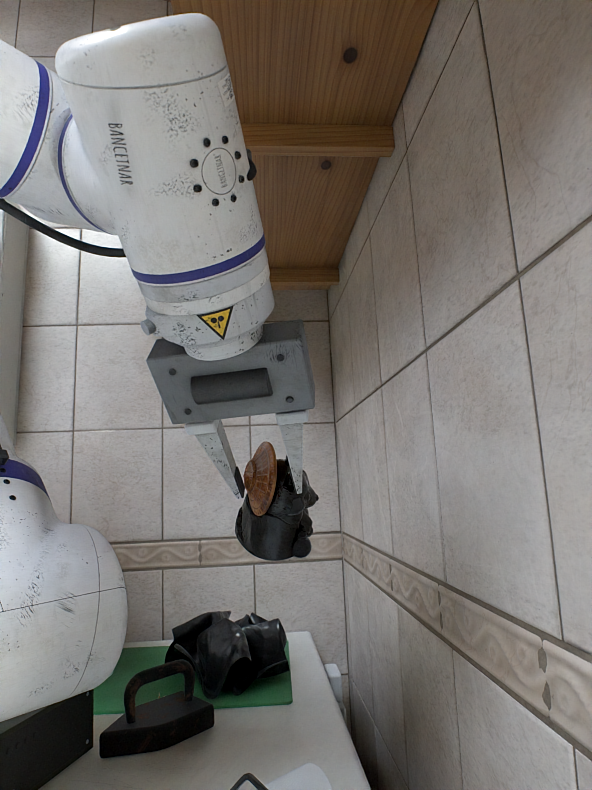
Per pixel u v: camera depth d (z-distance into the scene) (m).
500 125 0.386
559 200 0.316
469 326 0.456
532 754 0.362
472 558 0.462
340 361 1.126
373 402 0.829
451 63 0.473
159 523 1.146
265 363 0.405
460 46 0.451
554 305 0.326
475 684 0.460
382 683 0.815
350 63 0.564
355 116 0.649
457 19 0.455
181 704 0.666
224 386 0.408
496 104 0.391
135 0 1.392
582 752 0.307
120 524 1.138
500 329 0.399
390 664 0.762
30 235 1.242
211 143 0.292
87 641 0.415
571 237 0.307
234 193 0.315
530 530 0.362
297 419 0.444
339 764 0.559
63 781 0.541
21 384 1.175
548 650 0.341
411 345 0.625
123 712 0.710
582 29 0.285
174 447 1.179
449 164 0.488
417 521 0.619
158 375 0.415
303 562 1.158
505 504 0.399
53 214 0.388
